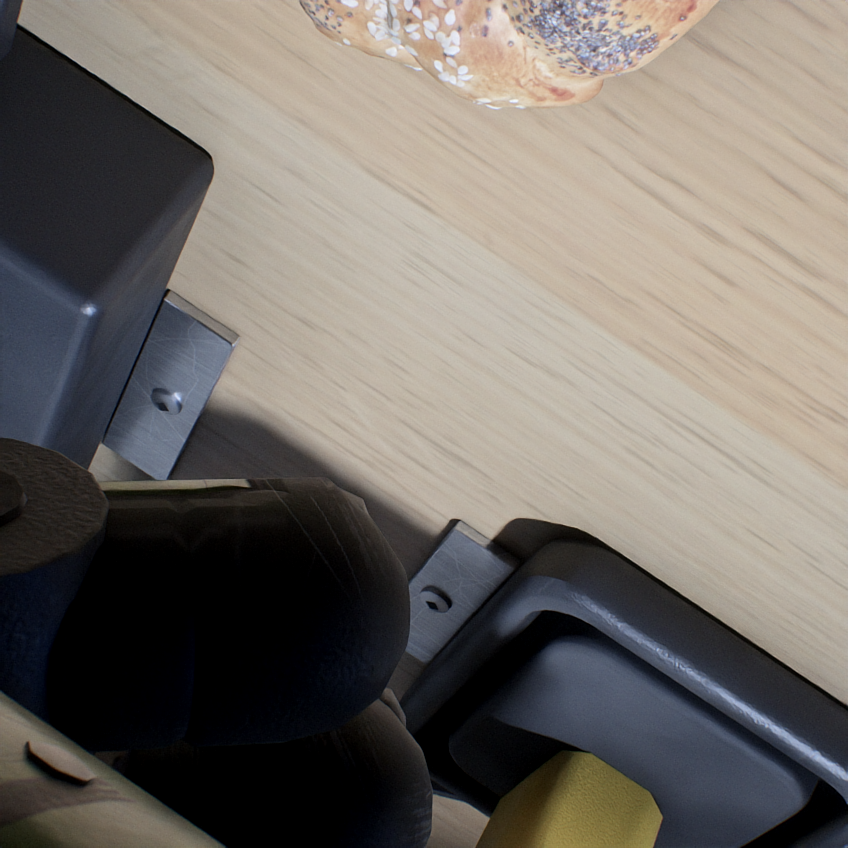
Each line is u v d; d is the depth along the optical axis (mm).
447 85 313
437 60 307
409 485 450
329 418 445
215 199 407
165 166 390
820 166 325
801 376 364
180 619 103
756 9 308
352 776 118
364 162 377
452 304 396
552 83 311
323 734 119
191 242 422
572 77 310
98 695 103
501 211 370
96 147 387
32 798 55
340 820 117
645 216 353
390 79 358
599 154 347
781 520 397
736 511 401
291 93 373
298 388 442
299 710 106
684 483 403
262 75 373
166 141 393
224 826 116
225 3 364
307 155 384
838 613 410
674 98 330
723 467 393
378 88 361
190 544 105
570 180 355
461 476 437
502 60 304
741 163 333
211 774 117
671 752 447
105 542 103
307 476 467
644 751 452
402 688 520
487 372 406
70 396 402
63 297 373
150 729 105
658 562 426
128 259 379
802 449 378
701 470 397
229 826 116
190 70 382
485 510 443
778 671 428
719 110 327
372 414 436
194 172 392
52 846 53
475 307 393
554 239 368
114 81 395
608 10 291
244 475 480
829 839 443
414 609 482
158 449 484
